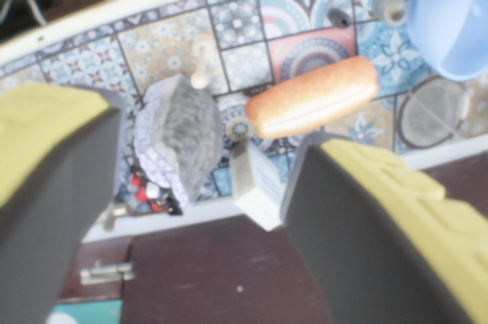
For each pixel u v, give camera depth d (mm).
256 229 442
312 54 356
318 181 58
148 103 308
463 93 371
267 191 350
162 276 408
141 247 457
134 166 260
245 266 397
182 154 256
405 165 61
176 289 387
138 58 340
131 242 473
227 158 424
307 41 347
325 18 333
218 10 320
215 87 368
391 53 360
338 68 327
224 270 398
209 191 452
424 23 290
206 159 289
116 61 339
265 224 361
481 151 457
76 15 296
